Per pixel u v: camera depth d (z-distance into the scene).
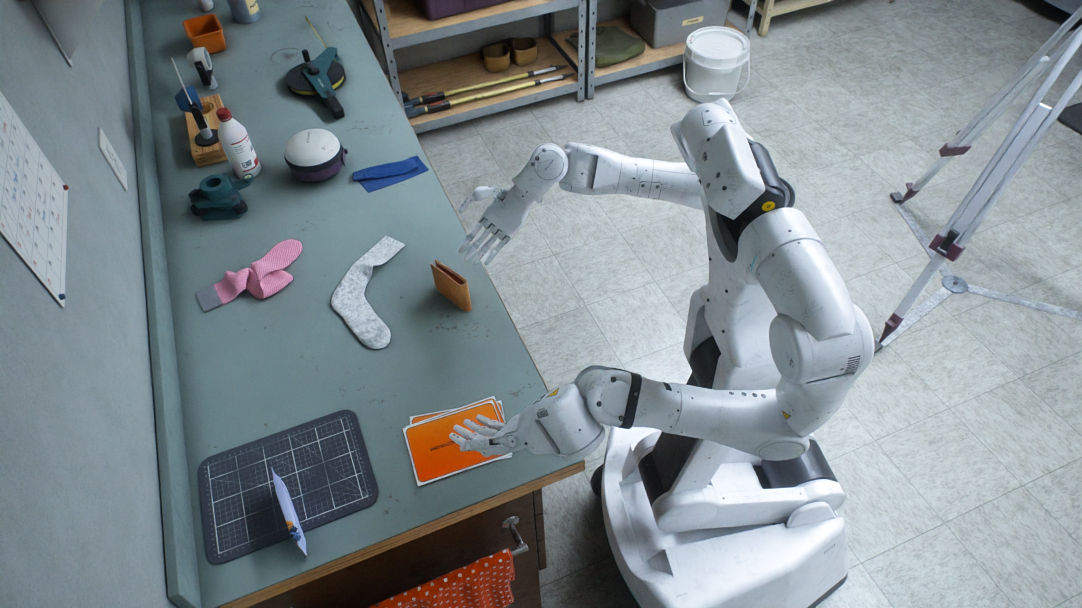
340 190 1.845
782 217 0.978
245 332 1.541
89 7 1.462
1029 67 2.222
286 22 2.442
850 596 2.008
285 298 1.603
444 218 1.762
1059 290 2.721
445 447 1.337
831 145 3.349
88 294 1.186
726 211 0.986
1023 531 2.114
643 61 3.663
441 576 1.335
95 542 0.923
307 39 2.362
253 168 1.874
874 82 3.680
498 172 3.297
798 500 1.708
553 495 2.235
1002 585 2.015
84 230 1.271
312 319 1.559
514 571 1.461
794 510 1.748
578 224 3.049
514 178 1.475
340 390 1.433
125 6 2.361
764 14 3.925
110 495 1.013
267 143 1.989
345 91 2.150
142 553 1.054
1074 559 2.057
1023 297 2.704
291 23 2.437
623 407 1.049
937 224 2.978
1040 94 2.042
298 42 2.351
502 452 1.152
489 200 3.170
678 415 1.085
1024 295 2.710
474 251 1.522
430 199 1.811
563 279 2.841
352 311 1.559
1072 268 2.792
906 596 2.003
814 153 3.314
